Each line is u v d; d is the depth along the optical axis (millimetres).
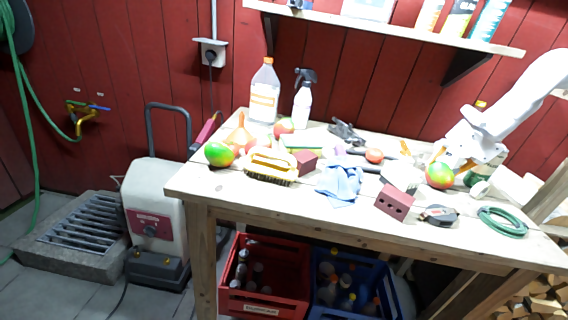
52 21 959
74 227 1203
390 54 877
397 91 943
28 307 982
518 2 756
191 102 1073
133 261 1038
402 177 610
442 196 672
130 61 1008
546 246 557
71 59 1034
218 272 1255
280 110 1042
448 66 876
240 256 1190
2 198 1290
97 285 1108
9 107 1209
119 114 1155
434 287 1143
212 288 816
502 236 563
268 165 601
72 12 932
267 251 1271
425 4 702
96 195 1396
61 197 1514
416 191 672
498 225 569
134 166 956
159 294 1118
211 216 605
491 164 679
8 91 1159
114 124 1186
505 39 812
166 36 938
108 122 1184
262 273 1154
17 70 942
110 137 1231
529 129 960
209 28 904
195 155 649
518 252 525
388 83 931
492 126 561
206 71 991
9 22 890
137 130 1188
